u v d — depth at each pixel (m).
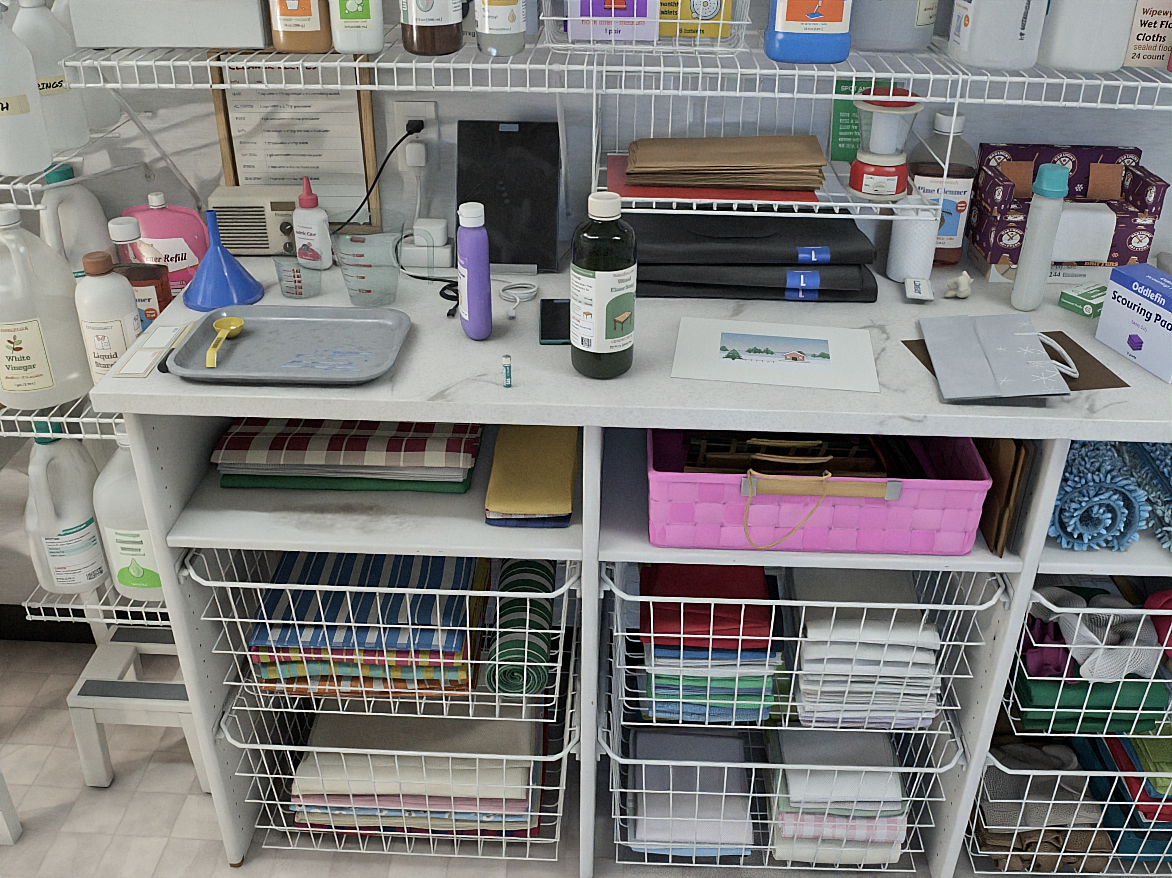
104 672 1.997
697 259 1.647
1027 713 1.694
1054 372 1.422
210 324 1.561
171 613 1.617
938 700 1.847
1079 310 1.651
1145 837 1.802
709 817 1.895
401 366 1.477
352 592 1.802
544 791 2.062
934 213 1.556
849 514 1.503
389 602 1.777
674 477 1.479
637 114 1.789
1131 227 1.706
